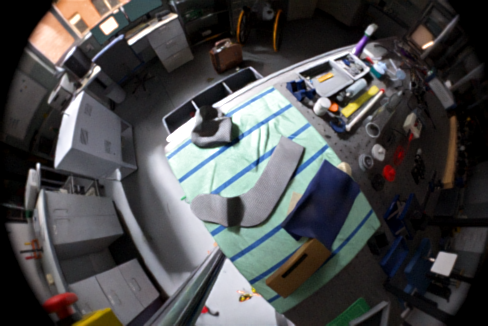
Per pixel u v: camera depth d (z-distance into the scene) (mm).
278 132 363
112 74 923
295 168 335
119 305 449
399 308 188
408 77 464
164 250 1072
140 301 631
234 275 1022
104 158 816
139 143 1355
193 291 167
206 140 349
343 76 413
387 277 240
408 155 342
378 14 1401
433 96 444
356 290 245
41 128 645
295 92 379
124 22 815
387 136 356
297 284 245
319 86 403
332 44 1787
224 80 436
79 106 593
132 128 1397
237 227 307
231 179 335
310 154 347
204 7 1387
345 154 347
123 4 617
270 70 1562
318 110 358
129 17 808
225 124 353
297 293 258
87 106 687
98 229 739
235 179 335
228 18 1568
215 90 452
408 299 130
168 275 1003
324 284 260
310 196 307
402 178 322
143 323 507
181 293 152
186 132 371
